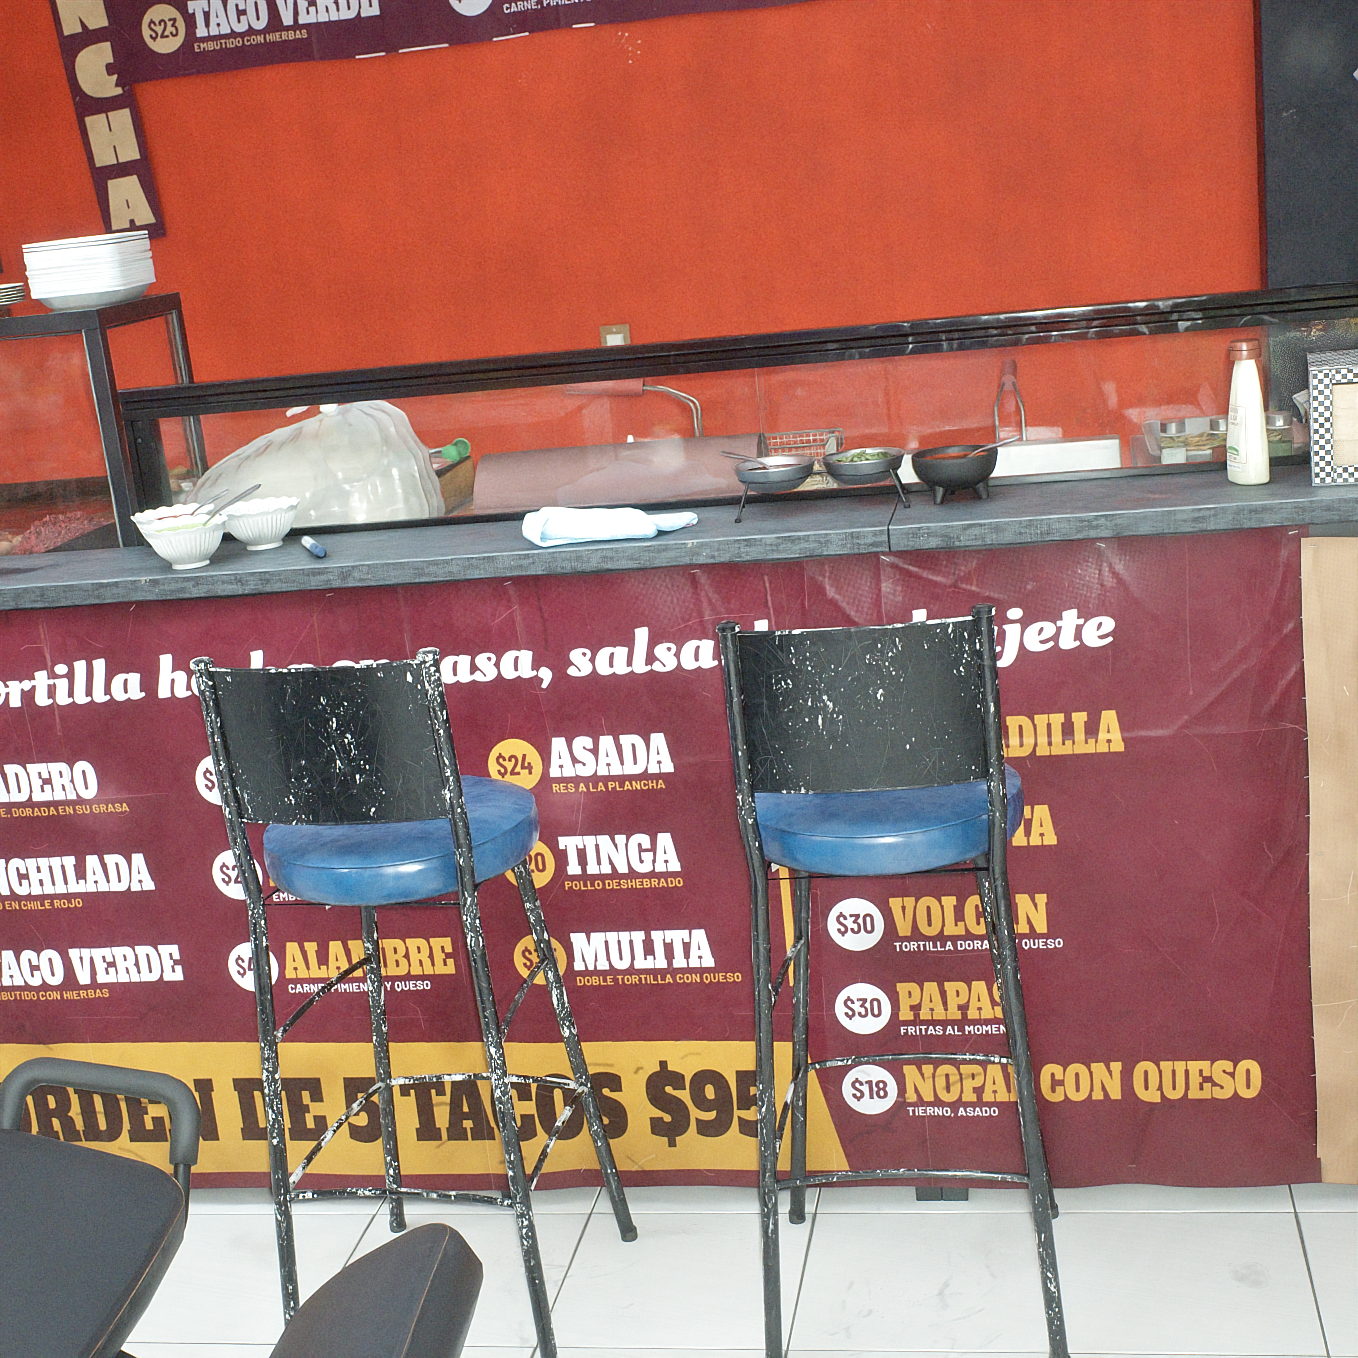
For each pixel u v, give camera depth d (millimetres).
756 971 2451
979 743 2332
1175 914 2739
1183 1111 2816
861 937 2829
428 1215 3056
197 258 4826
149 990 3056
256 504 3029
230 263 4809
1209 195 4229
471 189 4614
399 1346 1999
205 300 4851
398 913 2945
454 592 2797
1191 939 2746
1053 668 2677
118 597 2864
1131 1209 2866
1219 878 2713
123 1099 3116
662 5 4382
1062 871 2753
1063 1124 2852
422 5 4514
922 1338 2614
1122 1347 2550
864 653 2291
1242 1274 2681
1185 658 2644
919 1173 2485
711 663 2758
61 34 4741
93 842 3003
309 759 2412
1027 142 4288
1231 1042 2777
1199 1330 2569
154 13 4671
